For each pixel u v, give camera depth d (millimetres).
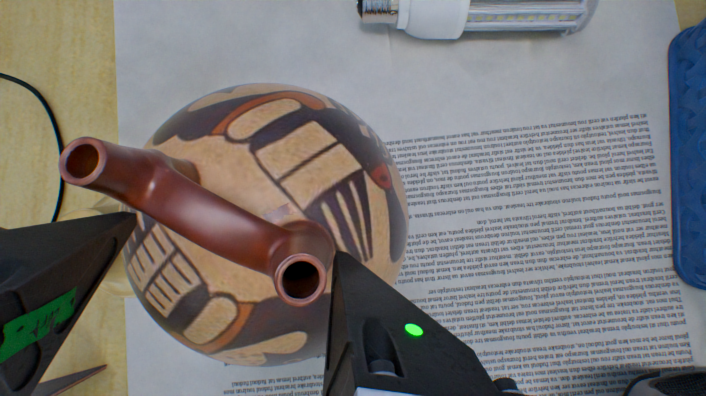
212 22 291
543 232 264
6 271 78
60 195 278
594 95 272
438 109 276
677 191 256
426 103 277
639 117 269
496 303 260
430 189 270
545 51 277
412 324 93
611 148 267
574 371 253
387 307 98
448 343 88
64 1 298
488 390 75
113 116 287
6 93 293
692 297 255
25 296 75
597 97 272
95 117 287
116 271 234
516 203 266
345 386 75
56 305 86
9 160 287
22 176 285
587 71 274
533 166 269
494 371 256
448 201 269
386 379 71
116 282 249
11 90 293
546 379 254
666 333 253
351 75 281
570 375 253
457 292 262
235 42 288
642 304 256
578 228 263
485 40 280
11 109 291
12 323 74
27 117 290
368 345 85
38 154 286
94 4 297
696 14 275
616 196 264
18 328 76
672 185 261
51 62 294
